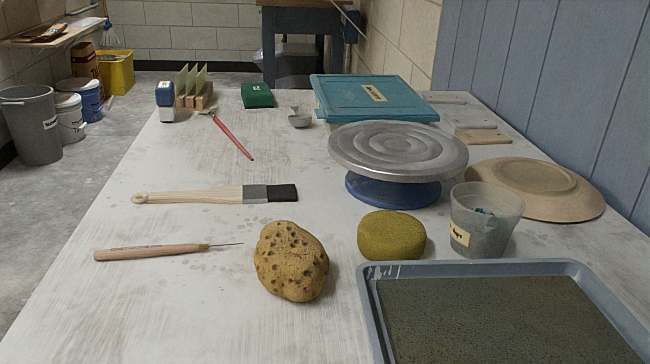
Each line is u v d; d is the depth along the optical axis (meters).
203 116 0.841
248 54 4.318
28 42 2.499
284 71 3.443
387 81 0.913
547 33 0.781
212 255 0.482
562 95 0.742
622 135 0.615
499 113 0.949
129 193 0.587
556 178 0.626
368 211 0.572
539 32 0.804
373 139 0.614
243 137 0.762
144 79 4.043
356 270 0.435
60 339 0.376
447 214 0.573
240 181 0.627
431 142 0.613
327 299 0.430
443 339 0.371
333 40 2.656
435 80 1.321
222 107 0.888
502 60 0.935
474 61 1.064
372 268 0.444
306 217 0.554
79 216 2.102
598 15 0.658
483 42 1.018
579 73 0.700
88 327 0.389
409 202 0.577
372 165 0.543
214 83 4.023
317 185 0.626
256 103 0.885
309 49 3.466
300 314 0.412
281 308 0.418
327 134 0.789
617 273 0.483
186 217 0.543
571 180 0.616
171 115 0.797
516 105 0.883
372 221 0.499
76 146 2.764
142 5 4.039
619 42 0.619
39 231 1.987
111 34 3.870
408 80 1.584
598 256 0.508
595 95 0.666
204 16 4.130
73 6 3.404
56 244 1.911
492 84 0.978
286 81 3.185
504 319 0.394
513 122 0.894
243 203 0.574
